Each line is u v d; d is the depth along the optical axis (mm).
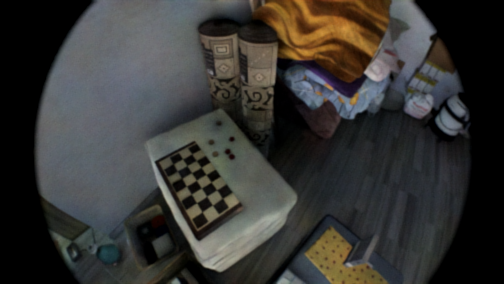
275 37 894
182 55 1008
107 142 874
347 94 1136
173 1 801
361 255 761
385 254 1182
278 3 913
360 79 1136
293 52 1179
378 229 1286
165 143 981
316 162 1617
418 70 1912
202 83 1251
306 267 889
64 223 1025
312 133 1813
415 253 1173
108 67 718
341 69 1044
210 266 755
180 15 871
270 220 781
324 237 972
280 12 896
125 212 1191
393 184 1504
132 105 902
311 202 1404
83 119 725
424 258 1146
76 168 785
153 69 904
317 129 1692
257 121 1255
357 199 1423
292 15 925
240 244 751
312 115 1616
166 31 856
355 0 768
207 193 757
